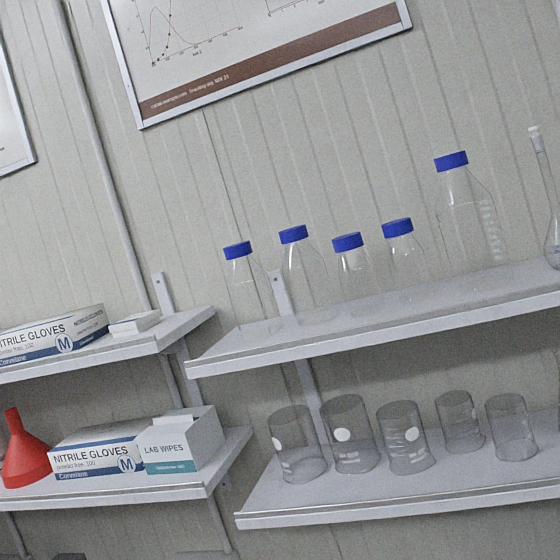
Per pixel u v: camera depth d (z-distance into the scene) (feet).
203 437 3.529
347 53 3.406
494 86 3.169
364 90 3.404
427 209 3.381
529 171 3.171
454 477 2.876
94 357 3.253
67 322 3.611
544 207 3.170
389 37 3.316
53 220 4.259
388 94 3.363
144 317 3.613
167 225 3.950
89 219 4.152
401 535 3.709
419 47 3.270
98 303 4.227
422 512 2.749
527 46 3.085
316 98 3.503
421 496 2.743
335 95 3.463
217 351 3.255
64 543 4.709
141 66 3.833
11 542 4.931
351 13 3.349
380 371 3.605
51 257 4.312
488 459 2.942
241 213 3.762
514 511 3.446
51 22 4.039
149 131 3.898
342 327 2.958
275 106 3.592
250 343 3.214
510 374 3.350
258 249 3.758
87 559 4.649
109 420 4.348
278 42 3.512
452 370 3.459
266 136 3.637
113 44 3.854
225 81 3.657
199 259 3.906
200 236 3.880
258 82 3.564
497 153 3.213
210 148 3.771
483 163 3.245
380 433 3.660
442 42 3.226
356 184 3.496
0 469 4.233
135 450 3.613
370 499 2.916
